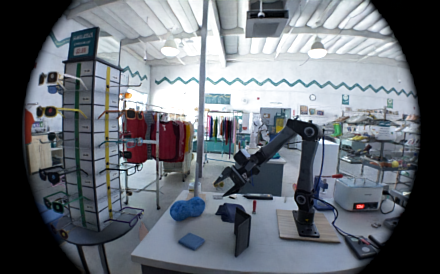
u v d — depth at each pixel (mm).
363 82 8377
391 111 8249
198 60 8519
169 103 9451
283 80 8798
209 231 621
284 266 452
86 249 1454
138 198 2740
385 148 6089
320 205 805
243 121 9120
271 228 648
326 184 802
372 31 5358
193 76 9237
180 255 489
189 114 9379
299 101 8783
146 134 2678
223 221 691
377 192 730
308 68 8636
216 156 6433
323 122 8705
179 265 455
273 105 8919
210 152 7005
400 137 5989
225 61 8615
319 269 429
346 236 548
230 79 9057
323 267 435
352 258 452
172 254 491
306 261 467
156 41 6247
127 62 7343
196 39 6692
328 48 7437
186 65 9238
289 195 3109
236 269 444
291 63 8707
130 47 7156
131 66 7670
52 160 3713
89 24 4891
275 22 4486
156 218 2200
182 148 2881
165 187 3287
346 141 6007
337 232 602
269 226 662
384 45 6363
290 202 878
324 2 4269
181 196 912
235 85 9051
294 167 5193
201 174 3904
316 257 480
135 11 4574
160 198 2803
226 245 546
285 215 731
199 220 692
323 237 567
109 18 4758
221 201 874
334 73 8514
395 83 8161
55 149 3775
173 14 5042
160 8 4577
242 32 5886
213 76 9134
